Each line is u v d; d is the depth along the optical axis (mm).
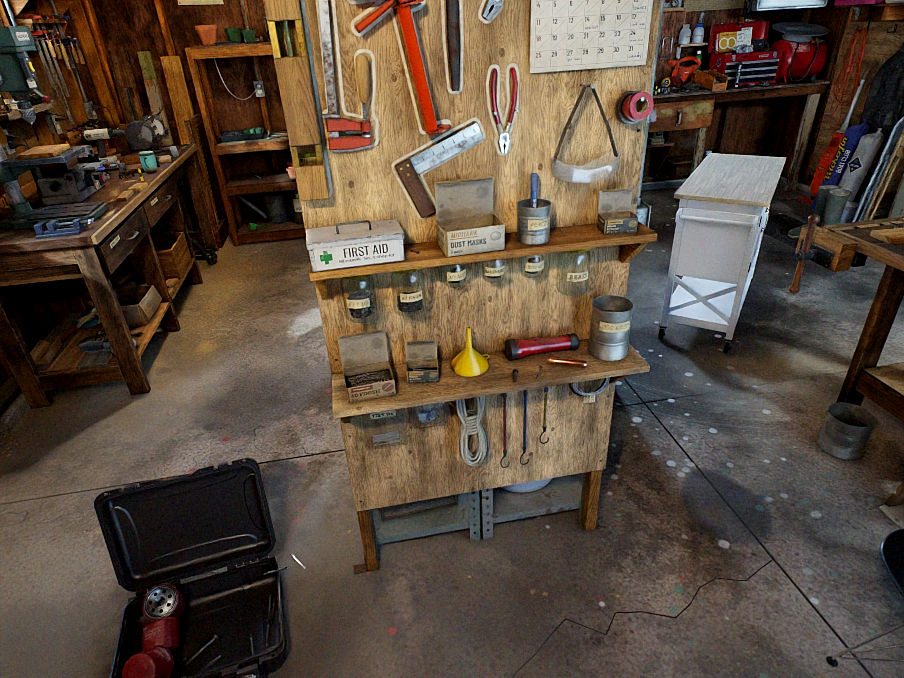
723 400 2586
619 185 1355
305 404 2717
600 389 1601
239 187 4506
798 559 1839
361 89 1127
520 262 1406
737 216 2615
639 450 2323
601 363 1443
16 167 2525
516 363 1462
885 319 2194
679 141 5555
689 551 1885
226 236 4919
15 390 2775
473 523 1915
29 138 3361
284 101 1098
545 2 1128
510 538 1965
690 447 2324
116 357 2746
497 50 1163
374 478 1658
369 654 1631
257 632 1703
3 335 2597
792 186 5276
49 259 2474
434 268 1371
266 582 1849
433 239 1335
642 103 1231
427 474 1688
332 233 1214
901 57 4098
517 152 1272
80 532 2087
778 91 4809
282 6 1029
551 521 2022
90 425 2655
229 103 4684
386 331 1430
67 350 2885
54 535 2081
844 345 2942
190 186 4369
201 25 4093
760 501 2057
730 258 2740
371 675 1579
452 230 1304
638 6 1163
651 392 2666
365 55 1106
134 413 2721
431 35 1128
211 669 1607
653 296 3543
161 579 1755
